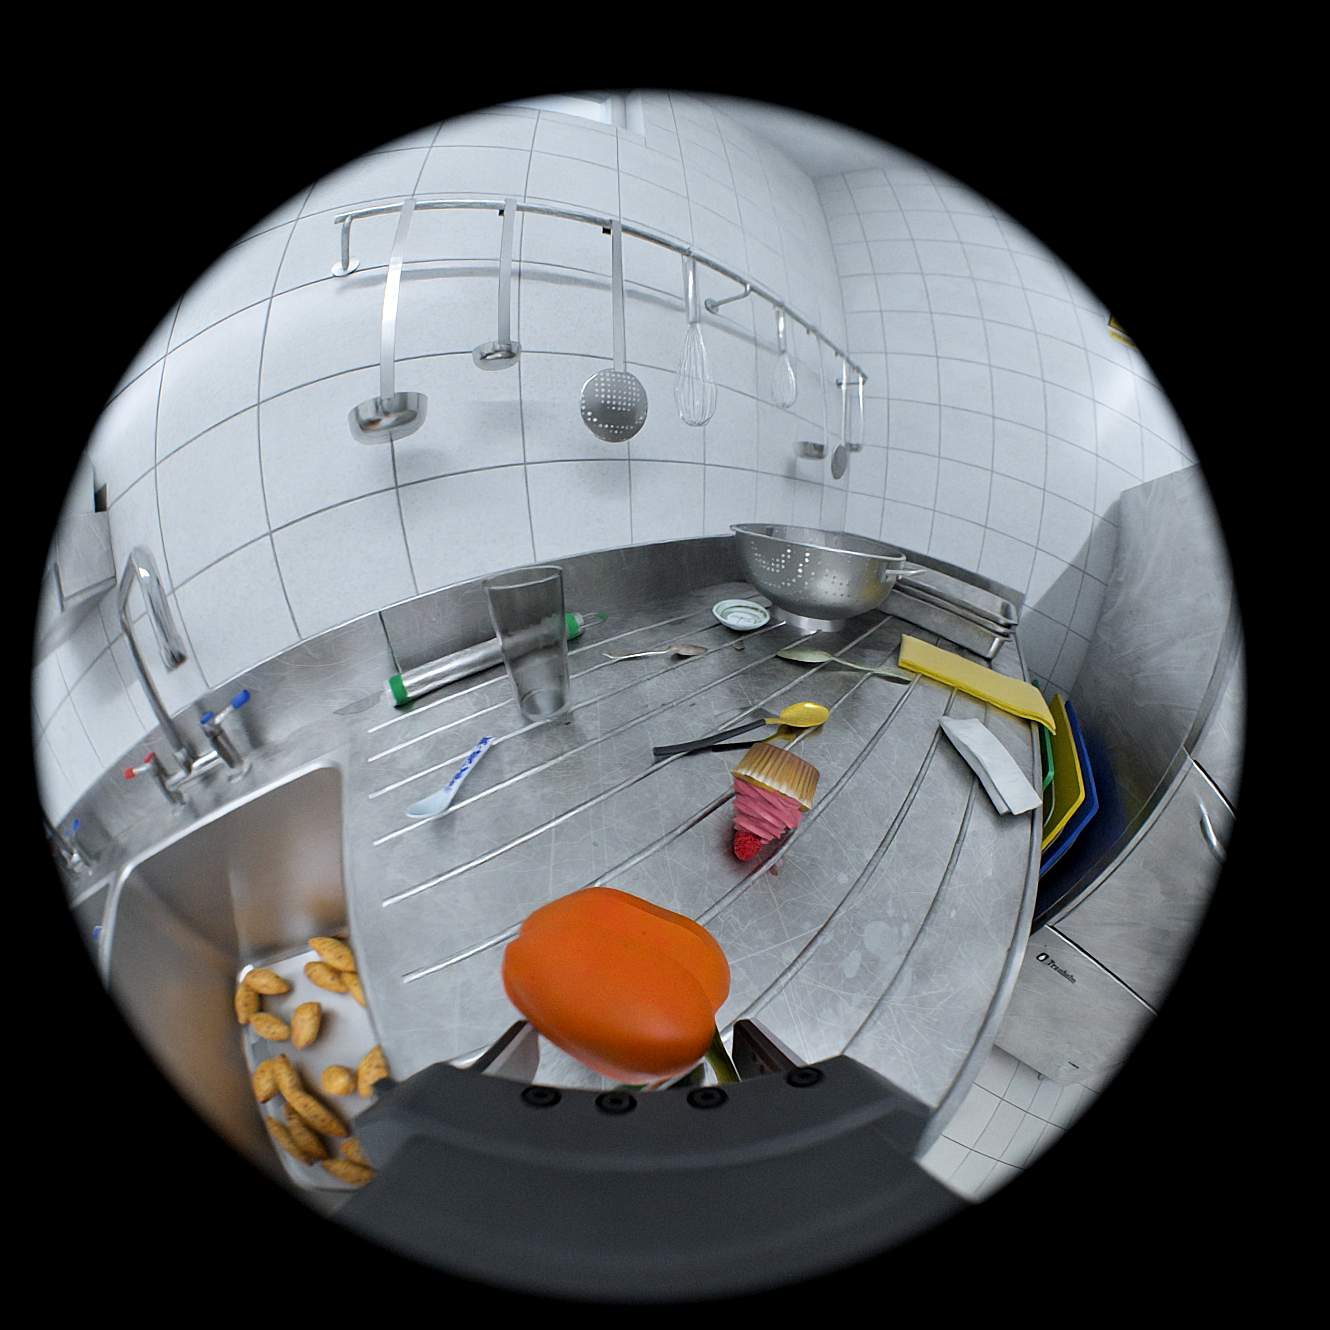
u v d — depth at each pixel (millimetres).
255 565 255
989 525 657
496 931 184
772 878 213
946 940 140
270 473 215
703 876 220
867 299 495
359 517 337
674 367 485
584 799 282
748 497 762
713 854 234
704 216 247
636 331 406
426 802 261
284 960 299
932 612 558
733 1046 83
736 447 667
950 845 203
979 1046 63
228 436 134
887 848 216
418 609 437
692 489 657
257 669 296
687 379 514
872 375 706
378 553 378
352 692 415
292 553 290
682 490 644
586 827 258
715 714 375
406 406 227
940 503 774
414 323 222
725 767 308
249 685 292
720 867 225
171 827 156
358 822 246
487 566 493
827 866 214
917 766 284
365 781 291
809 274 452
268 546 260
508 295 207
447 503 409
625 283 331
